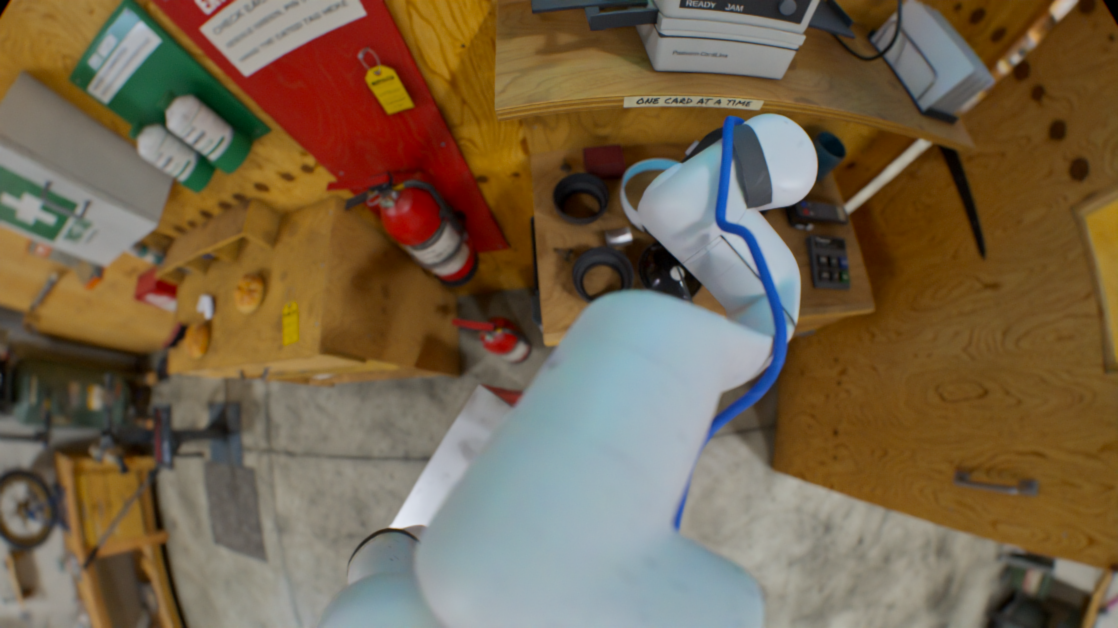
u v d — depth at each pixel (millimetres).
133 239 423
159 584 1283
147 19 146
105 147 259
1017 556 887
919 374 606
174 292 822
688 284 548
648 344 136
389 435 1541
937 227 531
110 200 300
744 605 95
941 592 1042
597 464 108
